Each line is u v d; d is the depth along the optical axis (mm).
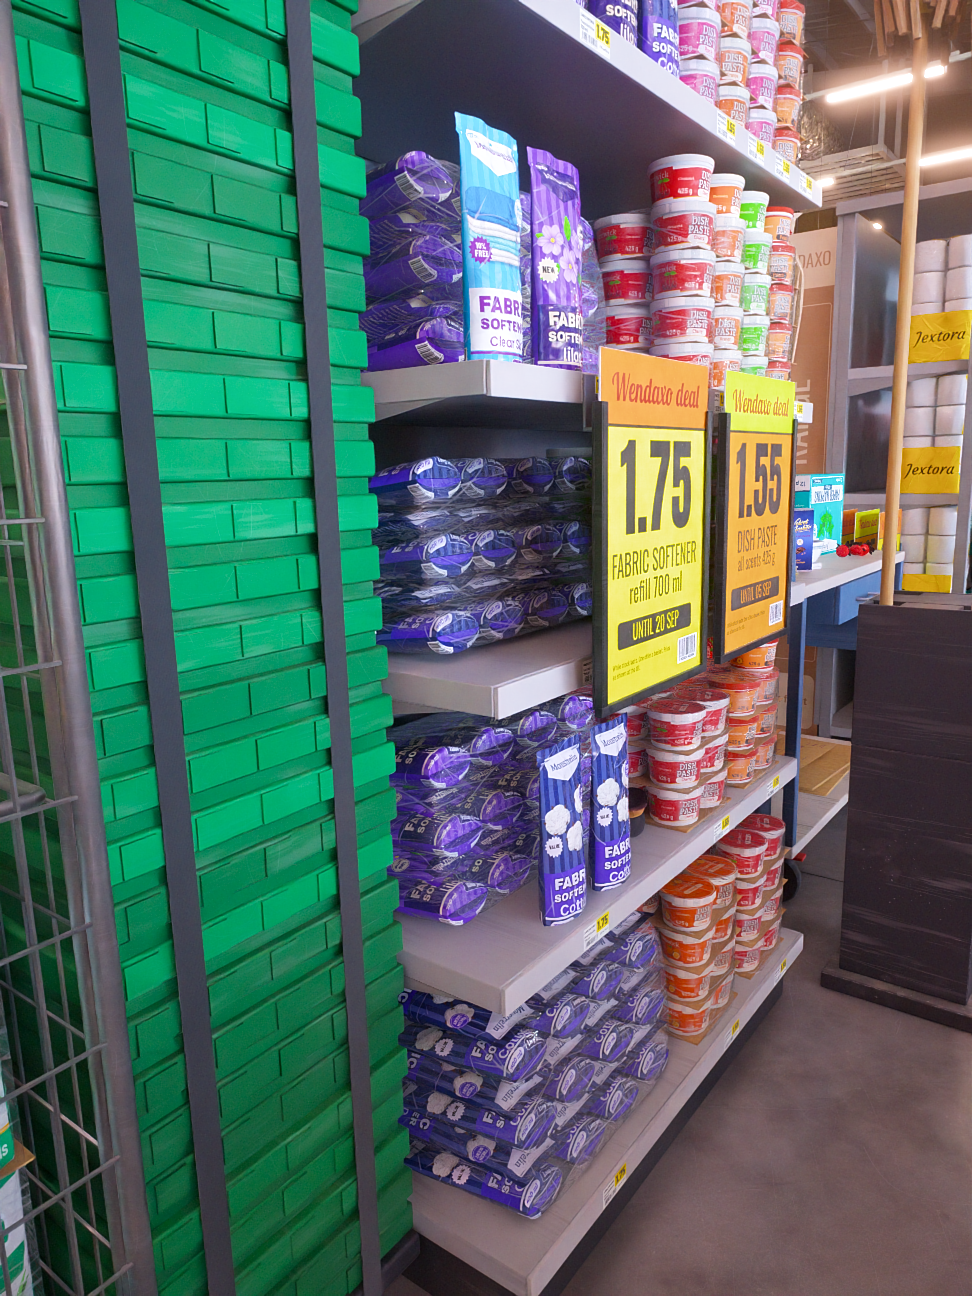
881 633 1834
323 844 992
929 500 3172
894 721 1848
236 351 850
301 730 952
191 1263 915
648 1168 1487
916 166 1687
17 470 632
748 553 1436
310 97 876
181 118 778
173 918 842
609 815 1304
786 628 1601
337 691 983
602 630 1073
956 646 1755
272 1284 1013
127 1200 722
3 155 573
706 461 1265
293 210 878
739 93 1401
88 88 705
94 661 762
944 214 3248
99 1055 720
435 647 1119
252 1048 951
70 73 697
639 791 1526
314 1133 1030
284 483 920
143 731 804
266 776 930
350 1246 1093
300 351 907
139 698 812
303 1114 1031
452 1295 1254
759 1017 1876
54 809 788
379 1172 1133
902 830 1876
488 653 1190
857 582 2484
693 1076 1512
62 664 637
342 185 930
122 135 730
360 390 977
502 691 1011
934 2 1597
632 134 1297
